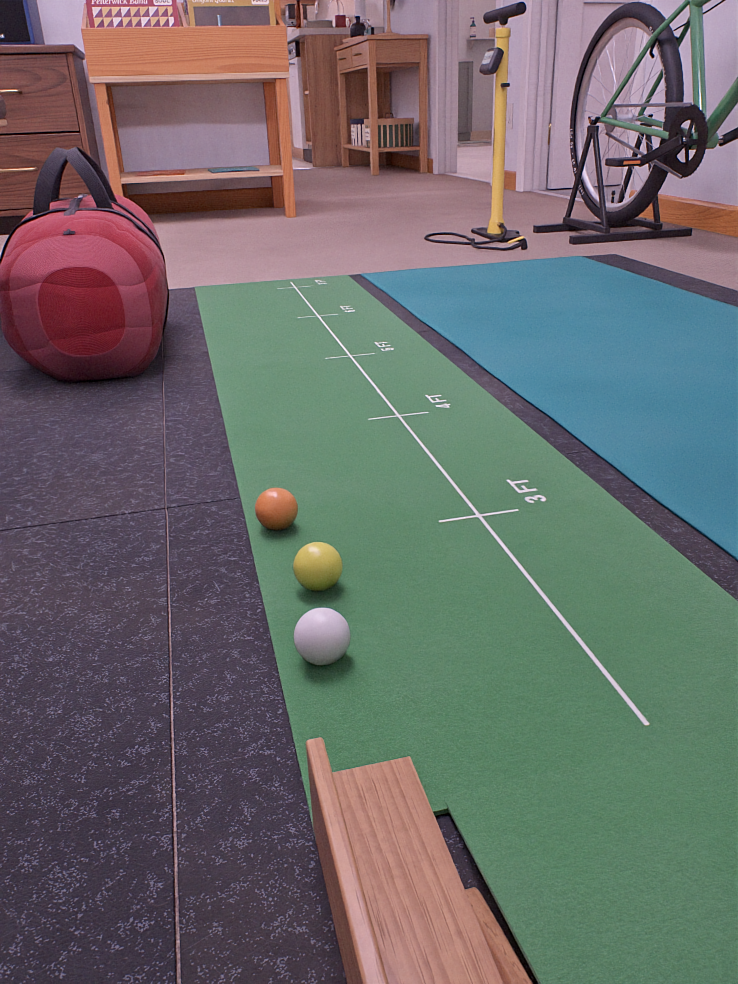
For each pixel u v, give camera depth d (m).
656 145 2.745
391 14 5.473
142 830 0.468
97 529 0.812
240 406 1.124
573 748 0.510
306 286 1.876
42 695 0.580
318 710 0.550
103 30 2.757
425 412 1.078
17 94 2.763
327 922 0.411
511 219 2.917
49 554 0.768
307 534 0.778
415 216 3.087
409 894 0.415
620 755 0.503
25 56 2.723
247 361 1.326
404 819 0.461
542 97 3.652
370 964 0.318
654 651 0.597
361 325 1.523
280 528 0.775
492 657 0.597
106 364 1.236
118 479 0.922
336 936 0.404
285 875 0.437
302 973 0.387
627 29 3.624
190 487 0.896
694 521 0.777
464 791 0.481
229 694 0.575
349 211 3.307
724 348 1.305
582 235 2.360
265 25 2.945
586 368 1.231
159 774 0.507
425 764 0.502
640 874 0.404
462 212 3.154
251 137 3.429
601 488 0.851
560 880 0.405
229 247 2.524
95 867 0.446
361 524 0.794
